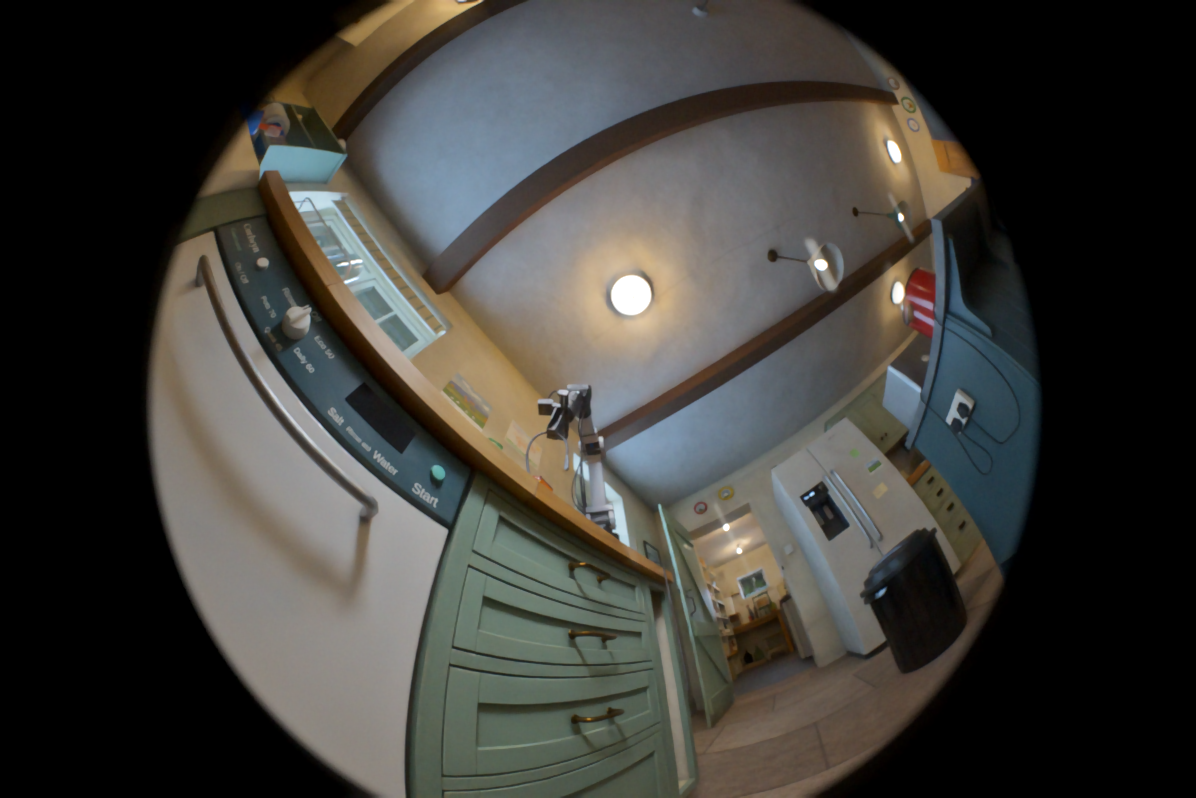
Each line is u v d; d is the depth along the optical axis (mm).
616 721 236
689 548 2318
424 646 157
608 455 2552
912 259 1260
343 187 801
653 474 2754
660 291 1728
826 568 1080
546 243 1511
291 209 133
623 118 1029
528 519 424
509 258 1544
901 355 592
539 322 1810
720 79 738
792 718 345
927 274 308
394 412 287
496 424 1434
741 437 2554
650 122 946
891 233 1182
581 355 1971
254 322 109
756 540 4118
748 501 2478
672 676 478
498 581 293
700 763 280
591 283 1681
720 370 1944
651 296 1747
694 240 1525
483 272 1576
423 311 1341
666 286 1708
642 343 1942
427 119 841
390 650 121
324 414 188
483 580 275
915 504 755
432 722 87
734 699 1078
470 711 126
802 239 1444
